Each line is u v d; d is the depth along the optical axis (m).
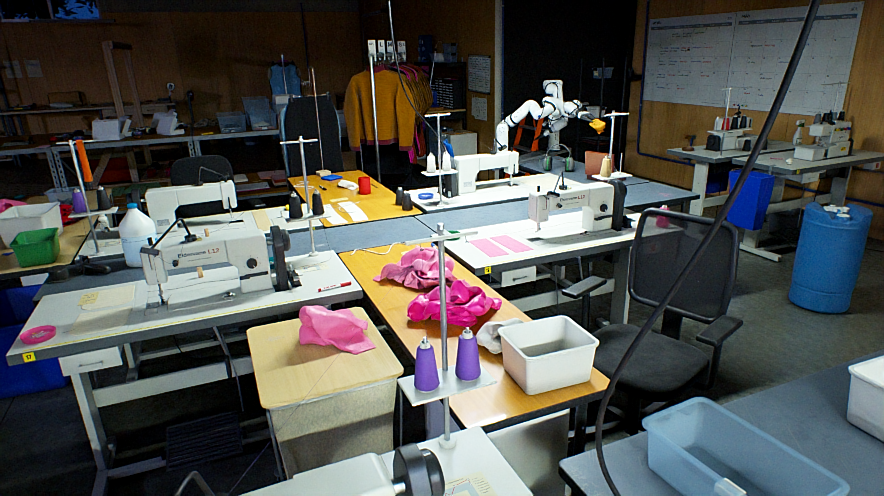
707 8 6.124
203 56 10.646
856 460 1.303
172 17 10.262
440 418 1.816
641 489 1.237
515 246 2.705
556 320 1.747
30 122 9.904
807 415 1.464
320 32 11.329
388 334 3.494
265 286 2.287
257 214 3.373
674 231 2.390
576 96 7.288
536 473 1.826
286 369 1.801
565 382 1.605
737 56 5.870
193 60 10.601
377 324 3.637
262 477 2.349
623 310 3.271
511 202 3.558
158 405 2.857
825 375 1.635
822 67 5.094
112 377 3.120
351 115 5.141
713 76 6.181
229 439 2.452
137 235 2.585
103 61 10.054
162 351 3.279
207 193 3.103
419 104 5.468
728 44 5.946
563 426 1.809
